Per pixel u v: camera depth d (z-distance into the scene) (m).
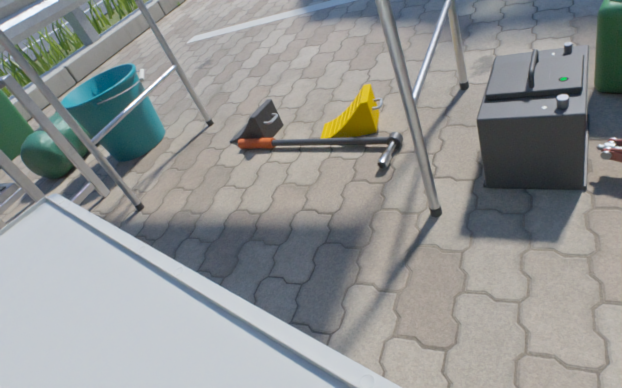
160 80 1.411
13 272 0.465
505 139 0.805
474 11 1.563
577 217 0.777
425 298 0.765
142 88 1.596
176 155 1.537
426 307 0.751
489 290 0.733
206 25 2.816
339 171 1.129
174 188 1.367
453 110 1.154
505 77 0.844
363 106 1.150
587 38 1.185
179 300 0.341
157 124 1.660
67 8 2.853
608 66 0.941
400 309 0.766
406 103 0.733
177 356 0.300
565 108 0.738
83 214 0.507
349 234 0.947
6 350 0.371
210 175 1.348
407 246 0.866
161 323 0.330
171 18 3.398
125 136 1.570
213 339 0.300
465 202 0.898
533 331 0.657
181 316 0.328
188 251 1.102
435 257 0.822
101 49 3.037
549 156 0.793
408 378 0.671
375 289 0.816
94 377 0.313
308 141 1.245
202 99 1.853
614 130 0.901
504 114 0.783
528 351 0.638
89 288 0.395
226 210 1.177
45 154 1.665
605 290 0.664
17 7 2.598
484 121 0.796
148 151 1.644
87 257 0.435
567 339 0.631
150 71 2.471
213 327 0.309
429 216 0.904
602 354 0.601
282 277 0.922
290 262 0.947
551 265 0.726
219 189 1.269
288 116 1.457
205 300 0.331
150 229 1.240
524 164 0.826
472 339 0.681
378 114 1.248
